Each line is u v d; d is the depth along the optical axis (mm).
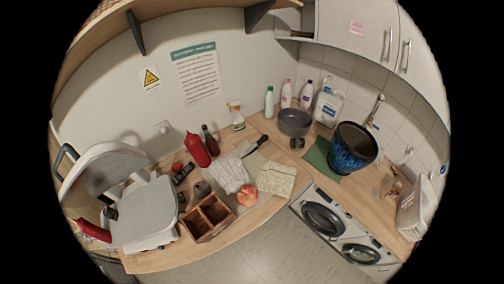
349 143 546
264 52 661
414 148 271
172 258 259
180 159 650
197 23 353
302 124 817
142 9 108
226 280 592
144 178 429
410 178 302
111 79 244
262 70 744
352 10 173
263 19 496
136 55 277
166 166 613
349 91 655
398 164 397
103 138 316
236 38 509
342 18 243
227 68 598
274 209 444
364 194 405
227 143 729
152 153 581
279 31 579
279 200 471
